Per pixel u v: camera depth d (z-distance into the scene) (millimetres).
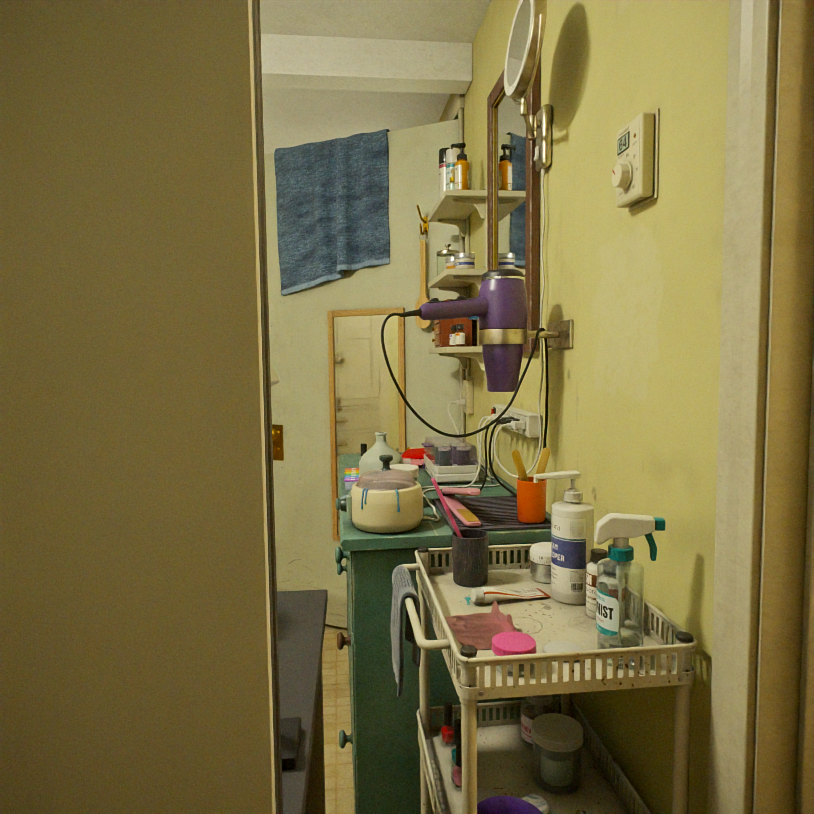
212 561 311
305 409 2653
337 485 2606
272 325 2692
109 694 312
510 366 1256
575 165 1206
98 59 289
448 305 1209
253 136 298
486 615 978
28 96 288
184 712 316
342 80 2049
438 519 1289
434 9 1852
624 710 1044
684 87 829
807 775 707
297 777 522
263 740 320
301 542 2713
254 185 300
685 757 789
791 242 669
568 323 1237
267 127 2784
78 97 290
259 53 321
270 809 323
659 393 909
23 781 311
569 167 1237
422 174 2351
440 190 2123
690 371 828
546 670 755
